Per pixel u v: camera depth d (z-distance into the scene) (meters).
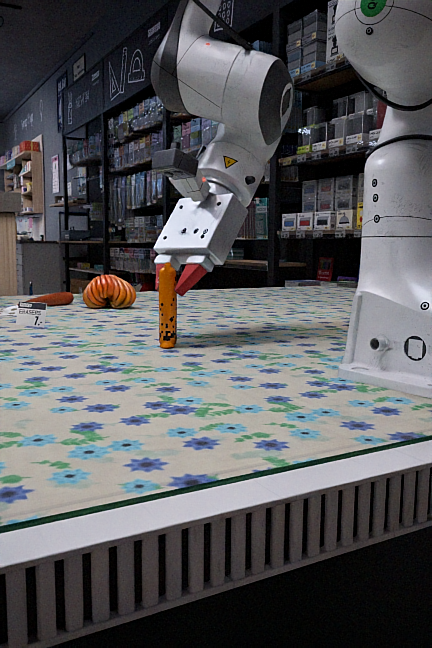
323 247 2.753
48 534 0.274
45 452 0.373
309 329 0.921
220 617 1.046
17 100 8.859
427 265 0.557
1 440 0.394
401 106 0.601
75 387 0.540
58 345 0.757
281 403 0.492
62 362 0.651
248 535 0.313
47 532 0.276
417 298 0.547
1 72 7.397
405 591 1.130
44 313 0.913
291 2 2.483
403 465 0.365
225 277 3.570
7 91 8.333
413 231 0.562
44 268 5.967
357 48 0.512
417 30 0.484
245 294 1.543
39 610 0.259
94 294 1.157
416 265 0.560
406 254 0.565
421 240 0.561
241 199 0.803
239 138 0.780
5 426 0.424
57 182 7.268
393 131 0.620
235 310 1.172
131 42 4.050
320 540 0.339
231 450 0.379
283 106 0.740
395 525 0.364
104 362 0.653
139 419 0.444
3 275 1.518
